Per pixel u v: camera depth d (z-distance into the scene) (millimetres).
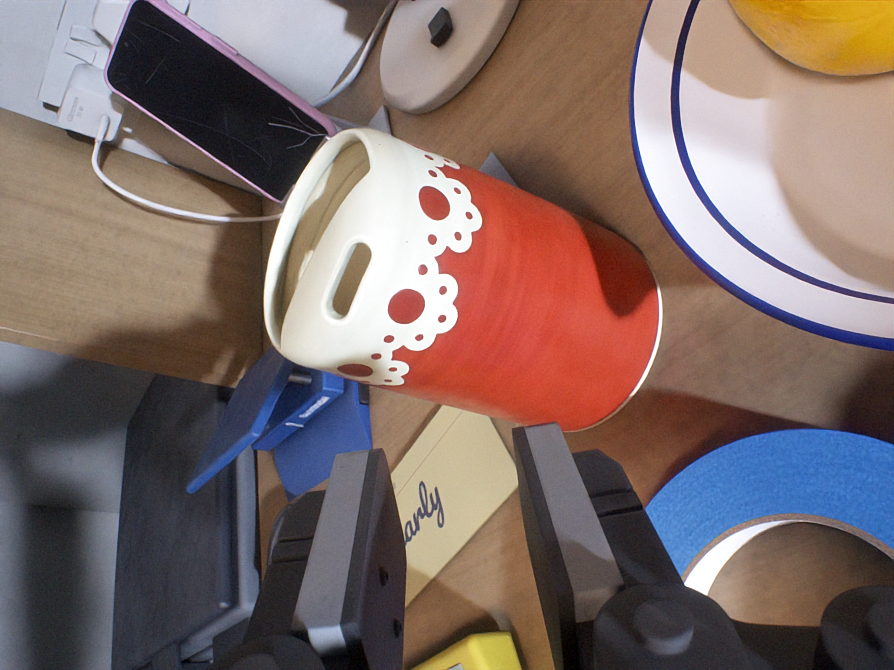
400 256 157
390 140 170
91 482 1124
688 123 181
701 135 180
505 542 254
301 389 377
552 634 69
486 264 171
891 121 156
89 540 1196
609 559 60
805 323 129
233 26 497
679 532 175
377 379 183
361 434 359
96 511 1238
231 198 614
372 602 66
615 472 81
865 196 159
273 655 53
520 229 182
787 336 181
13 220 443
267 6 489
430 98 373
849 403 161
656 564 63
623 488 77
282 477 427
